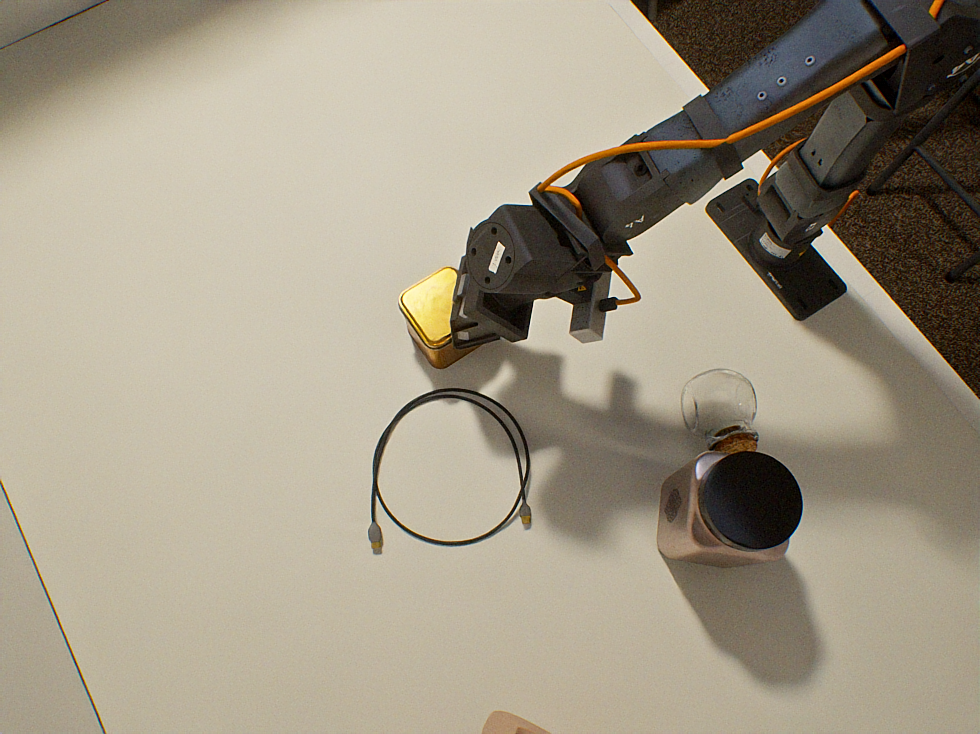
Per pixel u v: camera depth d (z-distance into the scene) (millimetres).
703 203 908
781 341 850
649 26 999
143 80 972
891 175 1827
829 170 668
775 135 531
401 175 924
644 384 835
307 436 818
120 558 778
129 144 941
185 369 844
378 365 844
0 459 812
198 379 840
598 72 971
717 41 2068
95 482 803
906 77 484
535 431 818
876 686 733
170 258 889
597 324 683
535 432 818
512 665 742
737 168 550
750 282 874
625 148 505
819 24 488
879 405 825
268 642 750
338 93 964
